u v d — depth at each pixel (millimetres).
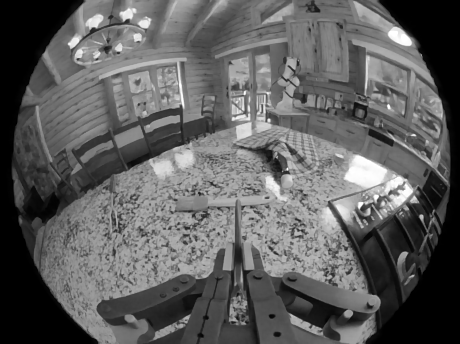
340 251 151
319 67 1207
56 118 831
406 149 510
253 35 1825
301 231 207
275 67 1845
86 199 279
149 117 993
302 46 1190
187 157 477
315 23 807
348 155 422
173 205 284
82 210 234
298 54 1311
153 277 142
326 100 1601
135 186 345
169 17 1194
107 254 152
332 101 1421
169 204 286
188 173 390
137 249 181
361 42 568
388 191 202
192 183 349
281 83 1198
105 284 95
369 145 968
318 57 1130
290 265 158
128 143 1203
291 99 1238
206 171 393
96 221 215
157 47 1881
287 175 302
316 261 152
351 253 138
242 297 125
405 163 563
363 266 103
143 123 992
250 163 415
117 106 1879
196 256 184
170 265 166
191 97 3152
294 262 161
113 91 1753
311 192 287
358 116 1081
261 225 231
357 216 191
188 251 192
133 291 109
